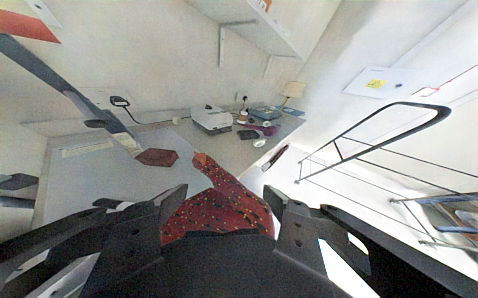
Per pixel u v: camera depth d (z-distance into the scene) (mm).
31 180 282
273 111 796
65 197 193
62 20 234
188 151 352
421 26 762
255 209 73
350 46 1000
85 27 256
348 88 1094
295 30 765
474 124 834
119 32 291
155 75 406
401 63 864
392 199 1207
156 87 434
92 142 317
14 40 113
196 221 73
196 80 526
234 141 476
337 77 1164
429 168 1104
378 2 811
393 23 818
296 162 1585
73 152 276
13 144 298
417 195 1279
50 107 298
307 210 54
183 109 568
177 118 494
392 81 908
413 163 1156
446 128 919
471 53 711
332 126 1445
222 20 398
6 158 306
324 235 52
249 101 1004
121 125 312
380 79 941
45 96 282
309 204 1035
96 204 181
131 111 432
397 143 1150
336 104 1293
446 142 957
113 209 183
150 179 248
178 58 418
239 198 79
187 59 441
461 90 795
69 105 318
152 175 257
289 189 1148
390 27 834
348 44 1001
